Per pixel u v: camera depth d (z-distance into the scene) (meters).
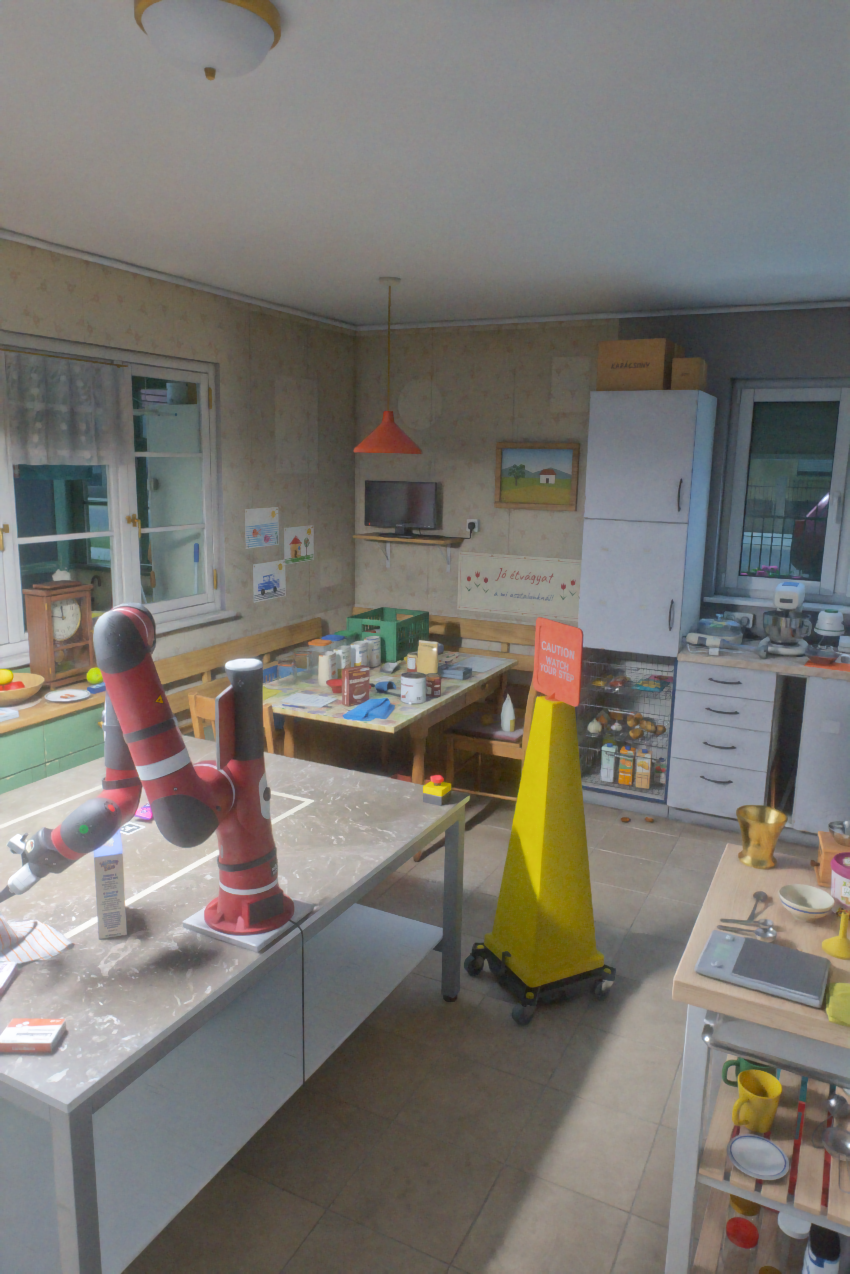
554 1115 2.499
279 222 3.062
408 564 5.588
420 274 3.883
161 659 4.191
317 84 1.915
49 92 1.989
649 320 4.703
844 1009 1.534
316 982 2.701
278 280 4.084
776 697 4.198
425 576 5.549
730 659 4.226
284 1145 2.370
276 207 2.877
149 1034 1.677
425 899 3.705
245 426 4.624
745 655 4.313
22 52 1.791
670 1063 2.726
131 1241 1.802
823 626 4.282
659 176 2.483
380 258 3.586
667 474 4.240
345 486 5.559
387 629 4.621
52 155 2.414
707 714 4.336
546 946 2.938
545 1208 2.188
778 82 1.857
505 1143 2.393
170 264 3.785
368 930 3.003
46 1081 1.546
